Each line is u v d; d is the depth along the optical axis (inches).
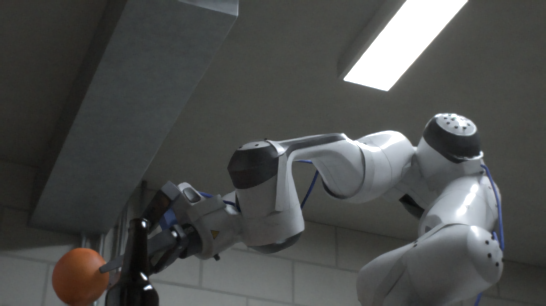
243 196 65.16
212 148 154.03
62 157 136.12
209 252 66.49
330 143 69.31
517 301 181.85
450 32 129.56
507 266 184.87
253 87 140.34
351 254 173.24
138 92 123.02
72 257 61.14
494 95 141.32
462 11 126.00
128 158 136.15
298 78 138.42
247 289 162.43
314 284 167.59
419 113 145.33
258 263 165.54
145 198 161.06
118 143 132.96
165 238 63.15
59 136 138.70
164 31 112.91
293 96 142.07
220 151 154.74
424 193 74.49
